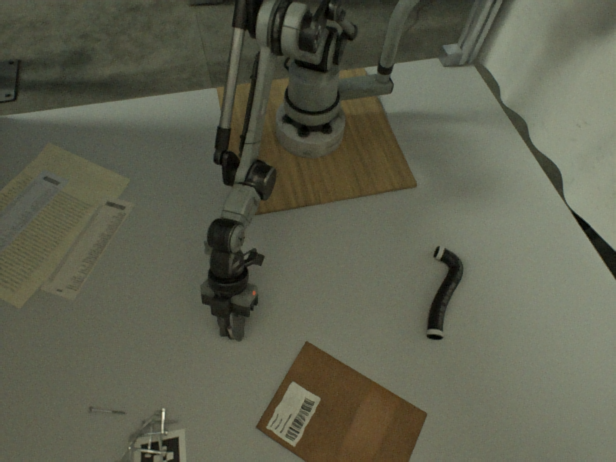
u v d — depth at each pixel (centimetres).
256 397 60.9
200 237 74.2
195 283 69.7
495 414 60.5
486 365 64.0
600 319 68.2
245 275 56.3
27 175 80.1
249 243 73.8
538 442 58.8
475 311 68.4
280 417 59.2
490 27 93.1
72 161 81.8
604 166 70.7
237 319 59.8
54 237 73.5
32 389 60.8
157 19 223.7
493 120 90.5
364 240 74.6
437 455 57.6
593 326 67.5
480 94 94.6
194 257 72.2
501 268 72.4
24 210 76.1
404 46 216.9
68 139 85.1
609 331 67.2
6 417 58.9
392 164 82.4
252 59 209.0
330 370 62.7
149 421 57.9
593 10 69.6
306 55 57.9
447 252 71.0
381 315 67.6
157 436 58.0
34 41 212.1
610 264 154.9
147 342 64.6
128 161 82.5
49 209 76.4
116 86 197.0
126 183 79.2
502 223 77.1
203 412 59.7
